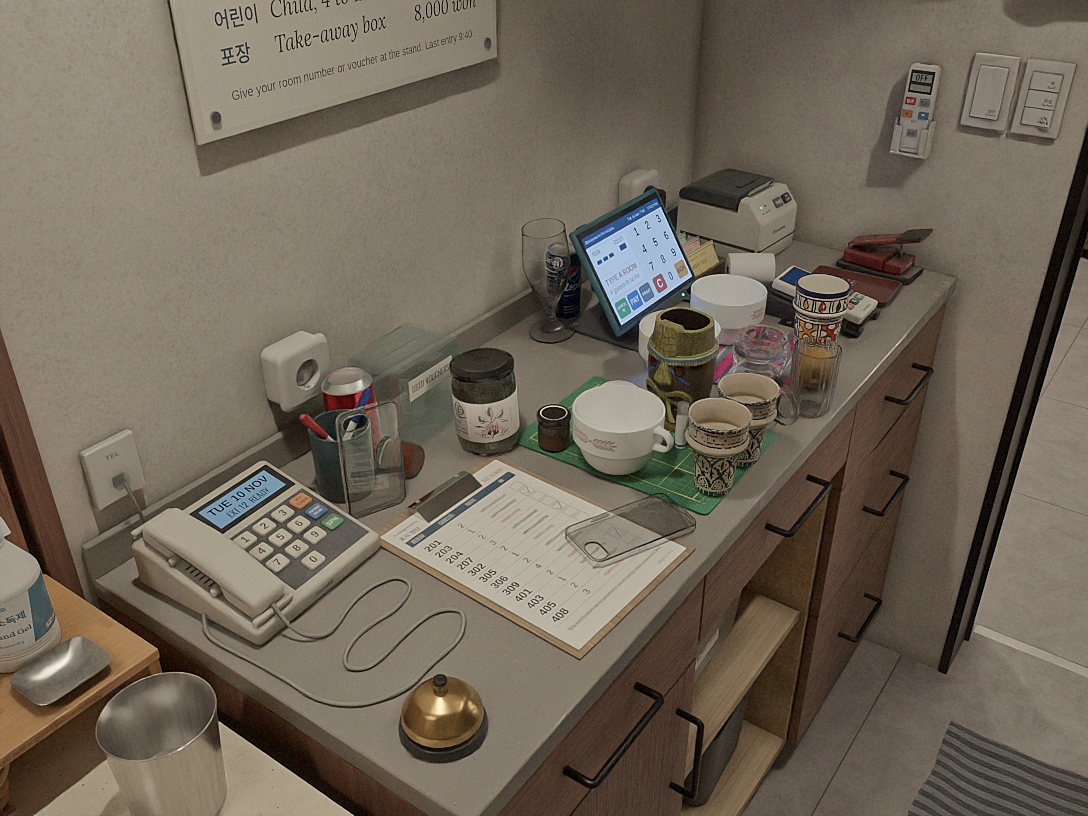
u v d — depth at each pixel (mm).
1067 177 1687
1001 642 2337
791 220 1940
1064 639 2347
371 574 1154
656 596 1120
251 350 1252
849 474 1669
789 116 1922
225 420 1252
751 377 1322
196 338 1178
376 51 1252
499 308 1648
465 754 932
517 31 1491
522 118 1564
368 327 1417
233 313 1212
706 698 1633
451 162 1457
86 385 1078
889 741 2095
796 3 1826
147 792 867
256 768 974
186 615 1098
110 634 1001
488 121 1498
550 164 1664
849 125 1862
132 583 1143
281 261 1249
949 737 2091
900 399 1700
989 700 2190
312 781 1032
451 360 1334
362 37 1227
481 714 946
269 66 1128
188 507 1160
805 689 1895
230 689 1055
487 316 1624
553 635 1063
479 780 913
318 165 1252
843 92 1843
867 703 2182
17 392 1013
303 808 935
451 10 1340
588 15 1626
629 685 1119
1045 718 2148
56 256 1007
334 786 1005
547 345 1633
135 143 1041
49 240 997
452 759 928
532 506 1255
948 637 2206
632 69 1784
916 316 1719
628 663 1071
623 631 1074
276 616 1061
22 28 917
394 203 1384
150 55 1026
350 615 1096
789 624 1778
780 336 1647
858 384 1522
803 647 1854
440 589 1131
